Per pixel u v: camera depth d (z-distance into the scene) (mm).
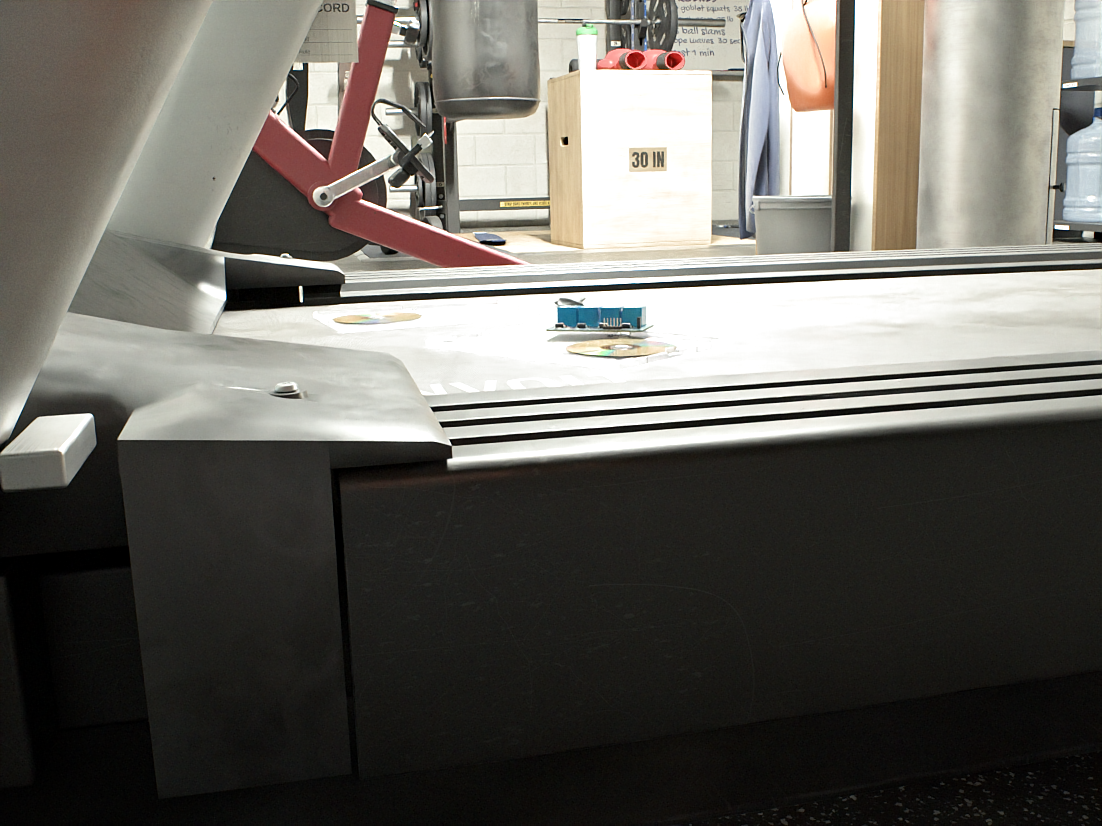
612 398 551
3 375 373
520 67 3526
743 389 567
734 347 804
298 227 2326
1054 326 875
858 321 927
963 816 568
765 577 465
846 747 629
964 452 477
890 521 474
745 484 455
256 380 468
